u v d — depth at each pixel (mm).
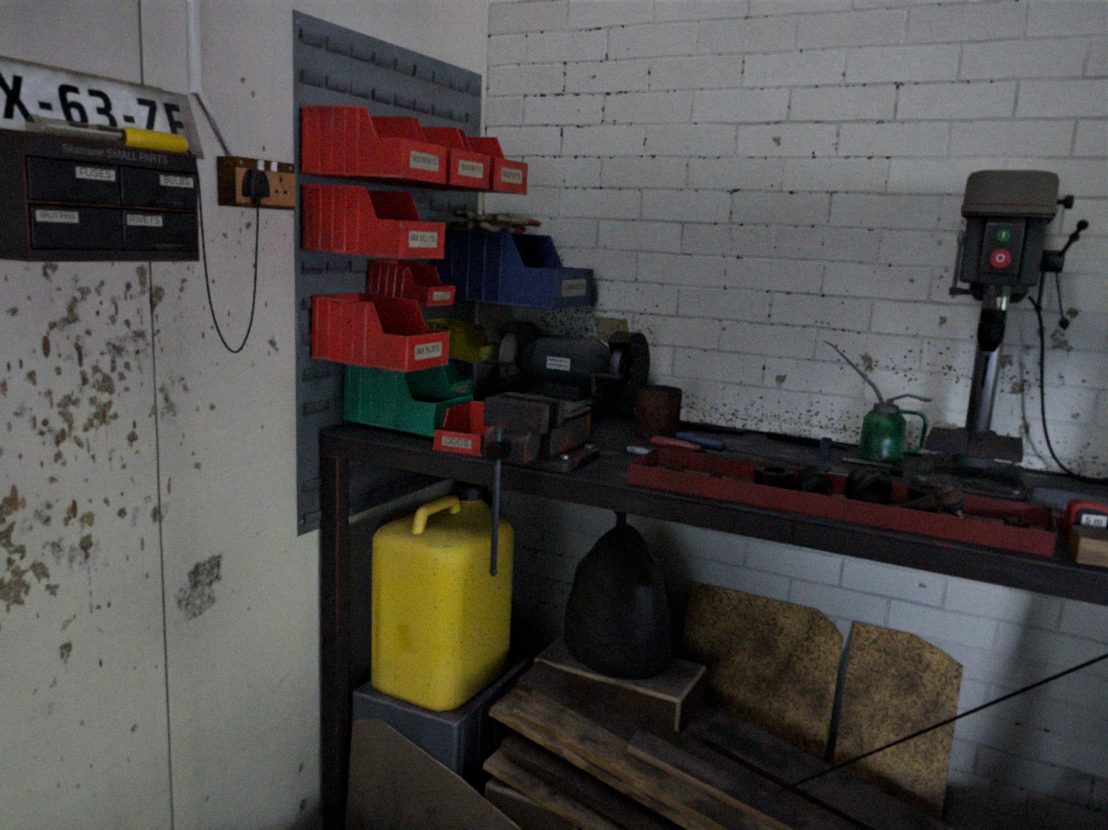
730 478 1664
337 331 1801
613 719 1885
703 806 1693
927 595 2000
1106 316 1762
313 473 1906
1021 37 1756
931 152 1860
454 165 1792
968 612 1966
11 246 1187
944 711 1977
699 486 1542
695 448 1832
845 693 2068
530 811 1856
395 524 1978
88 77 1335
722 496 1527
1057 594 1295
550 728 1801
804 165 1980
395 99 1976
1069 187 1757
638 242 2186
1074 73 1725
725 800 1717
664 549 2281
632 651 1946
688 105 2078
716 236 2095
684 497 1536
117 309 1438
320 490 1934
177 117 1467
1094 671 1869
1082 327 1783
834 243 1976
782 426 2092
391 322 1915
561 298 2063
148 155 1311
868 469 1496
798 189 1994
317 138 1718
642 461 1662
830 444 1853
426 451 1774
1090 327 1777
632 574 1942
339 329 1795
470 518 2028
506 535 2041
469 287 2127
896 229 1913
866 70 1893
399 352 1738
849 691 2065
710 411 2168
